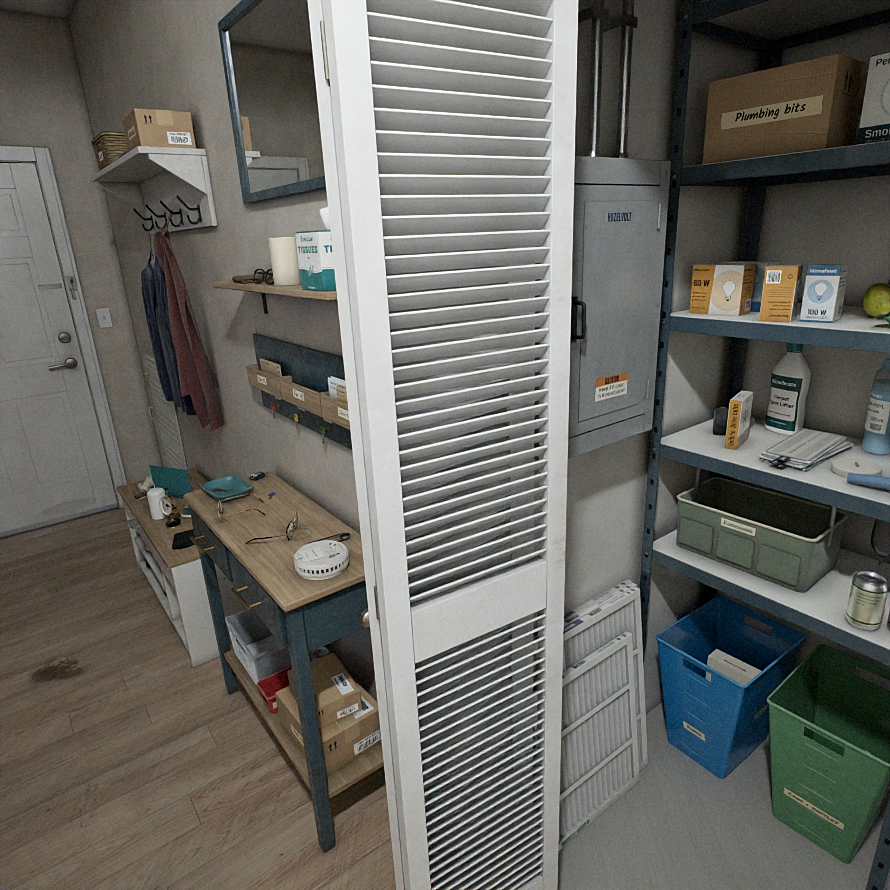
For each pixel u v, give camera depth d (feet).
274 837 5.570
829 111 3.901
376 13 2.349
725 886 4.984
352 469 5.489
